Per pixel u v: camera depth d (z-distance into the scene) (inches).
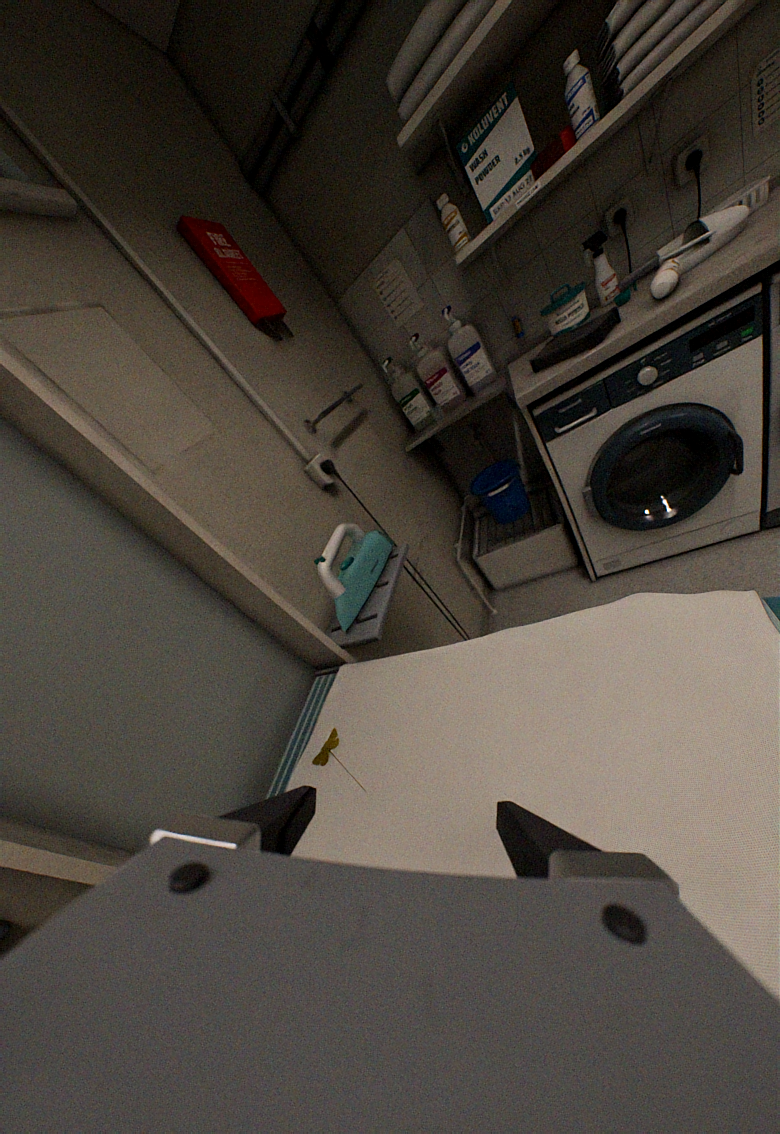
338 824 14.94
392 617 39.67
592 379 34.05
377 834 13.36
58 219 19.85
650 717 9.96
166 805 16.59
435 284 47.48
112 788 15.00
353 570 28.25
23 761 12.81
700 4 22.17
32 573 14.76
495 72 30.18
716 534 43.07
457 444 66.50
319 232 45.81
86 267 20.71
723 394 31.54
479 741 13.47
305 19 31.16
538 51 29.65
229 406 28.36
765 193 29.01
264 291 34.82
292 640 25.14
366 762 16.57
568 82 27.09
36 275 18.03
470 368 49.08
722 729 8.53
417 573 43.33
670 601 11.83
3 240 16.97
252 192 41.82
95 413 19.17
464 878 2.15
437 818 12.28
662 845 7.81
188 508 22.87
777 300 25.44
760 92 27.66
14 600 13.98
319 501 34.95
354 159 39.09
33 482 15.62
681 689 9.87
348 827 14.49
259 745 21.95
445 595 52.99
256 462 29.28
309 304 45.50
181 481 22.93
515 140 31.11
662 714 9.79
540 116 32.95
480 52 25.96
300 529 31.57
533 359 38.02
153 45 33.16
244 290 32.00
